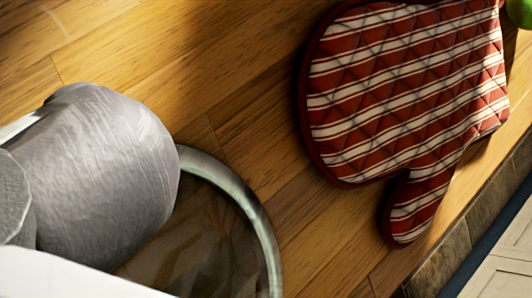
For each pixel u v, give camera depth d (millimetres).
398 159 590
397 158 588
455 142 645
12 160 62
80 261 65
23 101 383
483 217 2607
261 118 512
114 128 69
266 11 508
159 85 448
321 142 528
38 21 386
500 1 731
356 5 556
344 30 530
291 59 529
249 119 504
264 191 519
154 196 71
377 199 615
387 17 565
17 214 57
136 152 70
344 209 584
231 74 489
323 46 524
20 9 377
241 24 492
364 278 612
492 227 2632
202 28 468
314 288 565
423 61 602
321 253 568
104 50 418
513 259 2332
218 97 482
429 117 614
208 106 477
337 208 578
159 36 445
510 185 2751
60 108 71
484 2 673
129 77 431
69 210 63
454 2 644
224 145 489
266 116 515
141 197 70
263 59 509
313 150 531
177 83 457
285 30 523
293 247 544
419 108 601
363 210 602
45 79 392
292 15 527
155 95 446
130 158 69
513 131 792
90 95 73
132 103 74
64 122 68
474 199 2548
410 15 591
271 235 514
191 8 461
